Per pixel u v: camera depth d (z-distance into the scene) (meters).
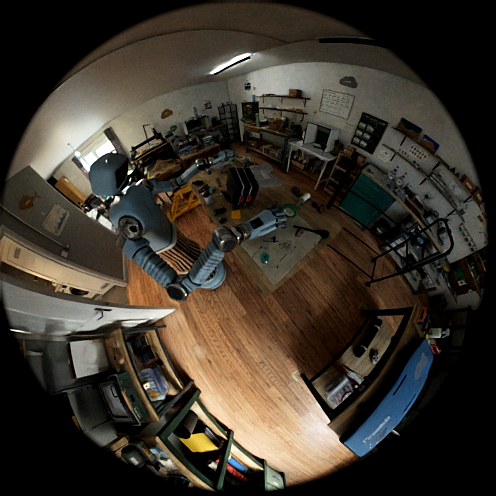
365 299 1.172
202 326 1.320
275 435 0.484
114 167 0.250
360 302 1.173
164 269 0.411
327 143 1.474
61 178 1.170
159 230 0.559
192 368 1.057
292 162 2.323
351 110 0.917
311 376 0.876
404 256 1.147
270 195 1.026
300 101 1.449
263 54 0.617
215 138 3.398
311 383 0.704
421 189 0.660
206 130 3.257
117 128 1.679
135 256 0.364
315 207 0.918
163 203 2.543
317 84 0.946
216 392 0.892
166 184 0.718
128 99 0.932
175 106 2.181
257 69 1.288
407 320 0.429
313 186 2.271
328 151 1.666
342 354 0.787
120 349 0.586
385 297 1.096
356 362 0.691
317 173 2.161
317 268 1.498
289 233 0.828
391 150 0.758
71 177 1.492
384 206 1.103
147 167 2.723
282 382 0.900
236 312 1.374
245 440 0.470
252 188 0.823
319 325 1.164
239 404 0.795
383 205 1.111
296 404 0.712
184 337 1.258
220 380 0.975
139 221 0.415
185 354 1.149
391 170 0.989
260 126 2.280
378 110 0.589
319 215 0.876
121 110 1.232
